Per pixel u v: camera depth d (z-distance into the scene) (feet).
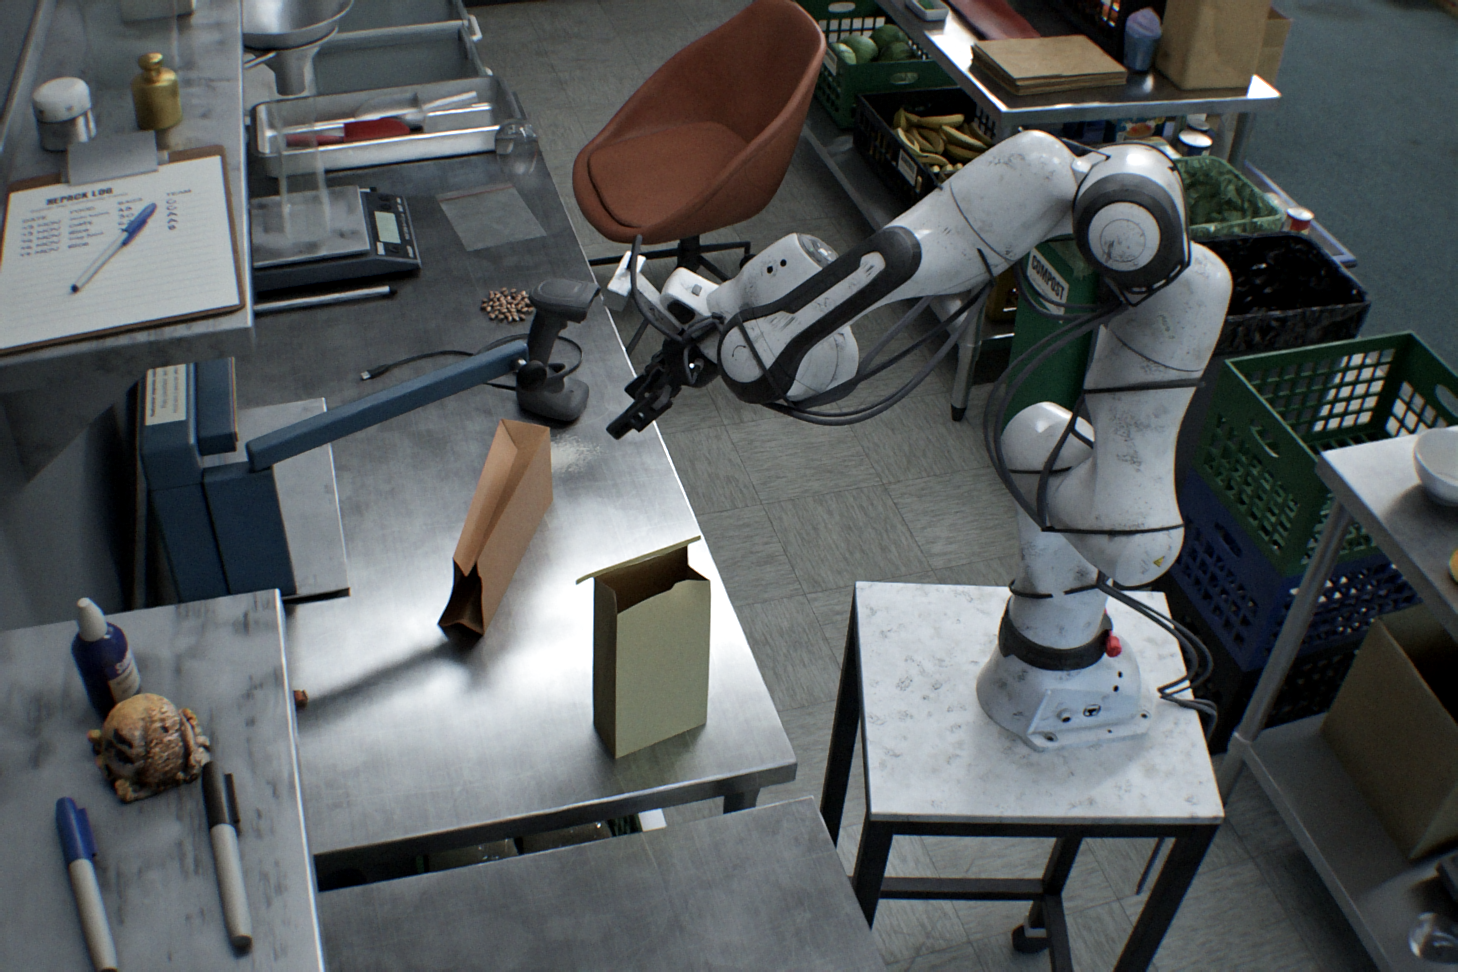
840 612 10.251
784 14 11.386
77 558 5.008
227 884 2.624
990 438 11.861
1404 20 20.552
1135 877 8.574
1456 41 20.128
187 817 2.797
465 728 5.568
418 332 7.595
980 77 10.439
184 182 4.352
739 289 5.284
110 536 5.790
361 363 7.363
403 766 5.405
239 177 4.412
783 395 4.983
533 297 6.704
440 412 7.079
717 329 5.342
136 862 2.701
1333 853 7.779
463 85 9.540
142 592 5.753
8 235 4.092
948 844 8.740
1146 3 10.586
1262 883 8.541
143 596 5.736
